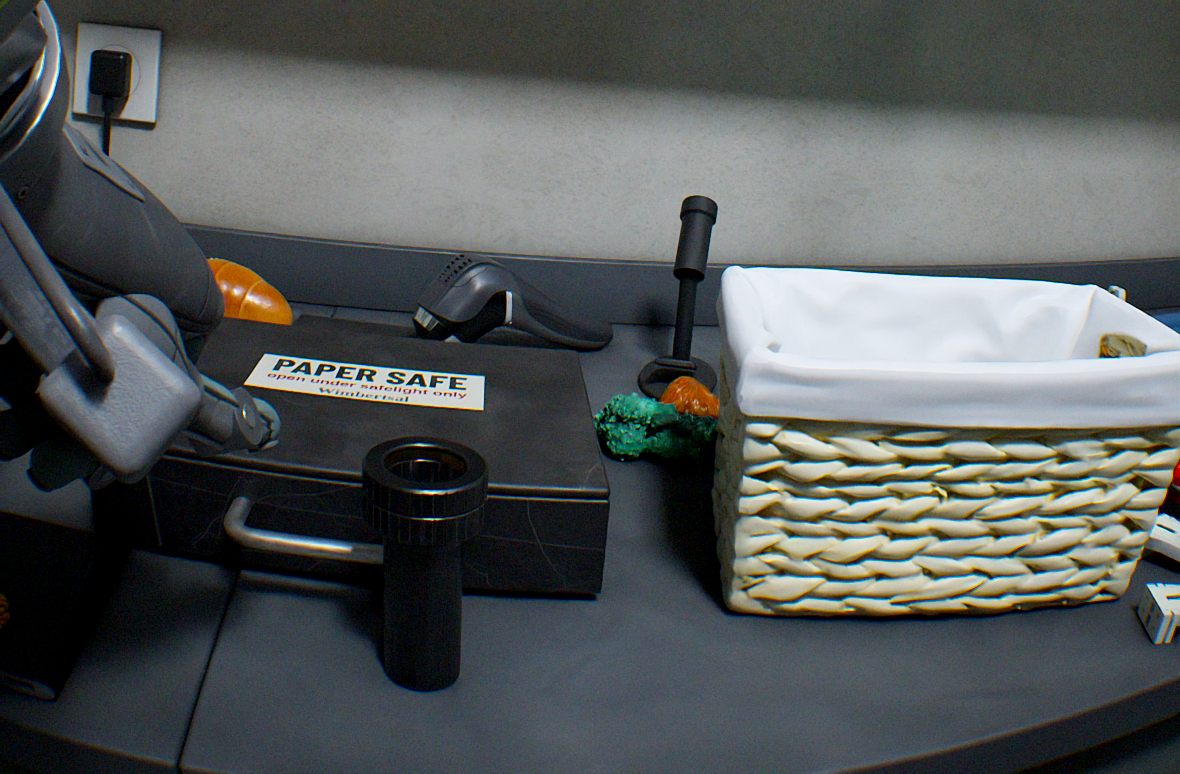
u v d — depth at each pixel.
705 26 0.885
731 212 0.888
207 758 0.236
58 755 0.217
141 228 0.219
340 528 0.376
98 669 0.267
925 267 0.911
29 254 0.107
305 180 0.813
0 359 0.258
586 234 0.861
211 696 0.273
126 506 0.361
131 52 0.775
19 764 0.213
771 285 0.517
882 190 0.918
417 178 0.833
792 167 0.900
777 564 0.383
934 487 0.381
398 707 0.294
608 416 0.573
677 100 0.879
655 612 0.388
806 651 0.359
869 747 0.287
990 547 0.378
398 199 0.829
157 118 0.788
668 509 0.497
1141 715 0.302
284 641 0.323
